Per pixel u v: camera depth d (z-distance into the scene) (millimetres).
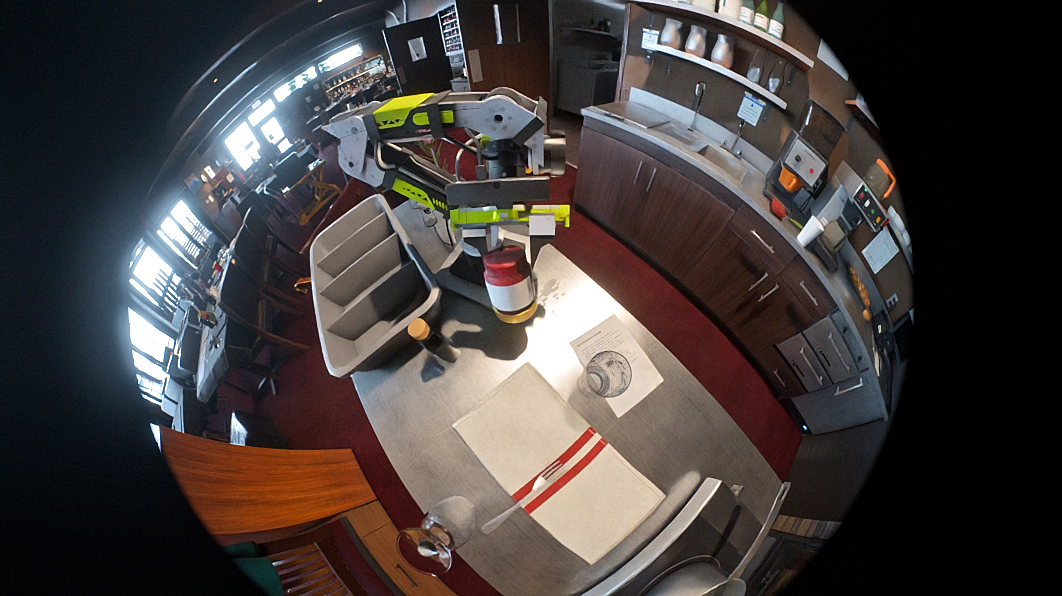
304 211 2318
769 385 1007
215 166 2011
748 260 855
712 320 1324
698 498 234
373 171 284
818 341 551
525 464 334
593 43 2343
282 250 2141
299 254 1980
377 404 395
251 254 1080
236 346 743
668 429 338
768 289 804
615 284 1525
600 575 202
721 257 1007
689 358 1220
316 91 3939
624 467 313
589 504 287
